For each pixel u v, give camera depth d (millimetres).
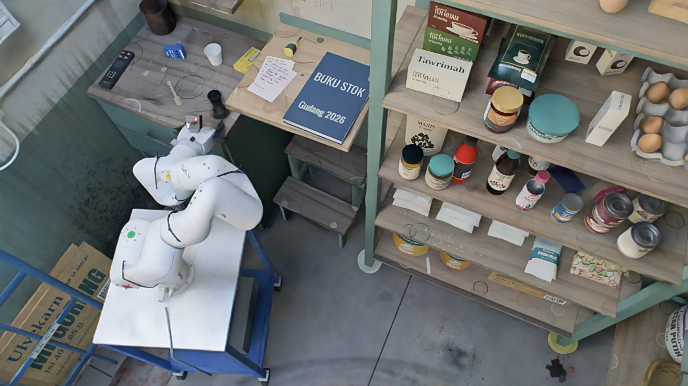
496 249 1674
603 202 1226
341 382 2003
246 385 2007
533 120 1016
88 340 2103
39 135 1587
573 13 763
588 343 2050
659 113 1063
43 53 1473
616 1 725
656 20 751
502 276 1776
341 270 2236
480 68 1157
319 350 2067
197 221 1028
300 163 2427
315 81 1486
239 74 1709
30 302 1802
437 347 2059
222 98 1659
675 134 1042
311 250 2287
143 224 1188
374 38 978
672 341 1798
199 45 1782
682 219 1321
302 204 2160
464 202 1364
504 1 781
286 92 1497
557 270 1632
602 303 1575
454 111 1098
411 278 2208
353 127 1426
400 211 1754
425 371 2015
